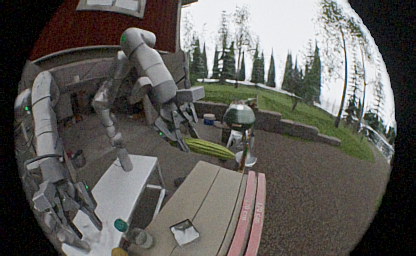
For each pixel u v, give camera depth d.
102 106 0.333
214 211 0.413
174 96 0.231
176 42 2.823
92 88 5.653
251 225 0.328
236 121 1.457
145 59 0.207
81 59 0.872
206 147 0.275
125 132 2.624
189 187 0.534
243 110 1.454
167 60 2.037
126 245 0.515
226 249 0.254
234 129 1.581
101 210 0.398
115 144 0.637
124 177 0.698
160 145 2.168
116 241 0.268
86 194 0.109
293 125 2.500
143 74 0.218
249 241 0.258
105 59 1.328
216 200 0.466
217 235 0.311
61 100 3.329
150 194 1.156
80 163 1.214
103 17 0.781
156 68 0.218
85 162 1.359
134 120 3.451
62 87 1.764
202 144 0.278
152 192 1.188
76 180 0.952
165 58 2.025
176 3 2.085
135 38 0.180
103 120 0.406
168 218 0.369
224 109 3.181
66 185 0.083
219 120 3.380
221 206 0.436
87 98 5.457
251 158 1.515
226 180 0.580
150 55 0.211
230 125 1.564
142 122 3.285
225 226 0.346
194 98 0.202
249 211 0.386
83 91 4.974
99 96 0.314
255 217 0.354
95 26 0.756
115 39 1.274
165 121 0.257
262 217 0.361
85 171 1.193
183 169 1.610
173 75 2.175
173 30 2.562
